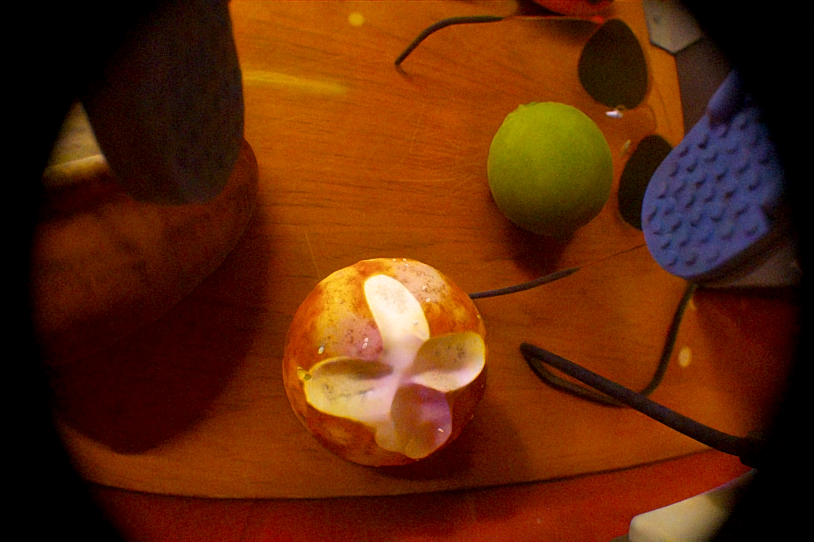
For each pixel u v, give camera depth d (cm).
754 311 26.5
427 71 19.2
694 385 24.2
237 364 16.4
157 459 15.3
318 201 17.6
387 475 18.2
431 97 19.2
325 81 17.7
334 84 17.9
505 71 20.5
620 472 22.2
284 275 17.1
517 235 20.4
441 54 19.4
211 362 16.1
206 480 15.8
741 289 20.6
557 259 21.1
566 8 20.1
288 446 16.9
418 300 13.2
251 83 16.8
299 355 13.0
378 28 18.5
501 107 20.3
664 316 23.3
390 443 12.6
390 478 18.2
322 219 17.6
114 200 7.8
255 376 16.6
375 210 18.3
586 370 13.7
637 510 17.4
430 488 18.7
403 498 18.5
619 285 22.3
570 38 21.9
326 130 17.7
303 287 17.3
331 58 17.8
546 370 20.1
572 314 21.3
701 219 5.7
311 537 14.5
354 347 12.4
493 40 20.4
